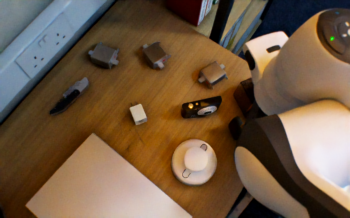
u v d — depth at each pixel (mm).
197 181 656
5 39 588
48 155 690
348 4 2028
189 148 655
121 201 650
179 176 660
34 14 621
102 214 639
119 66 777
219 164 709
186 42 814
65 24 668
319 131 281
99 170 669
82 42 794
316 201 228
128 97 750
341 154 275
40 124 713
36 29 616
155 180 687
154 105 748
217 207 676
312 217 234
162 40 811
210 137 729
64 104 718
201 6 839
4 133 700
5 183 662
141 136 719
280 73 344
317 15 292
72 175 662
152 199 656
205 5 867
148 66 783
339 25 276
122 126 724
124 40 804
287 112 314
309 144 274
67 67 767
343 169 278
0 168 673
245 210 1528
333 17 281
